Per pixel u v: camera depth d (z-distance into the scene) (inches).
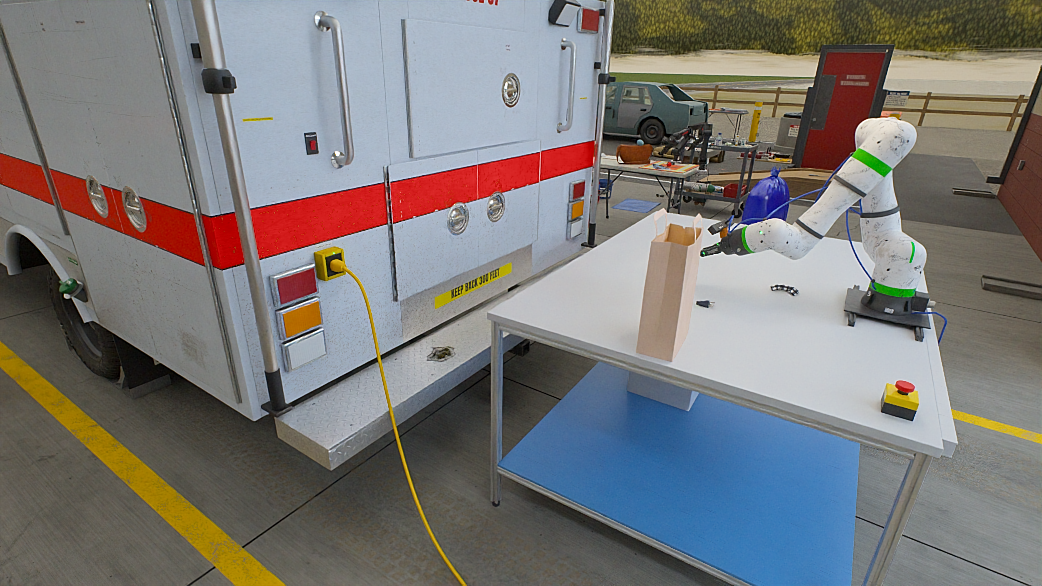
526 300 77.58
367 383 82.64
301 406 76.78
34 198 93.49
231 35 58.24
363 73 73.24
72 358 126.89
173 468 93.62
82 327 121.86
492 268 110.33
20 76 78.95
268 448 98.89
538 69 107.05
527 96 106.11
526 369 126.62
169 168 61.75
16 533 80.46
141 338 85.22
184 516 83.87
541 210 121.05
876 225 76.97
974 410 115.44
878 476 95.75
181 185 61.40
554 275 87.18
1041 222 223.80
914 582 76.02
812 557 68.64
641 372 63.81
